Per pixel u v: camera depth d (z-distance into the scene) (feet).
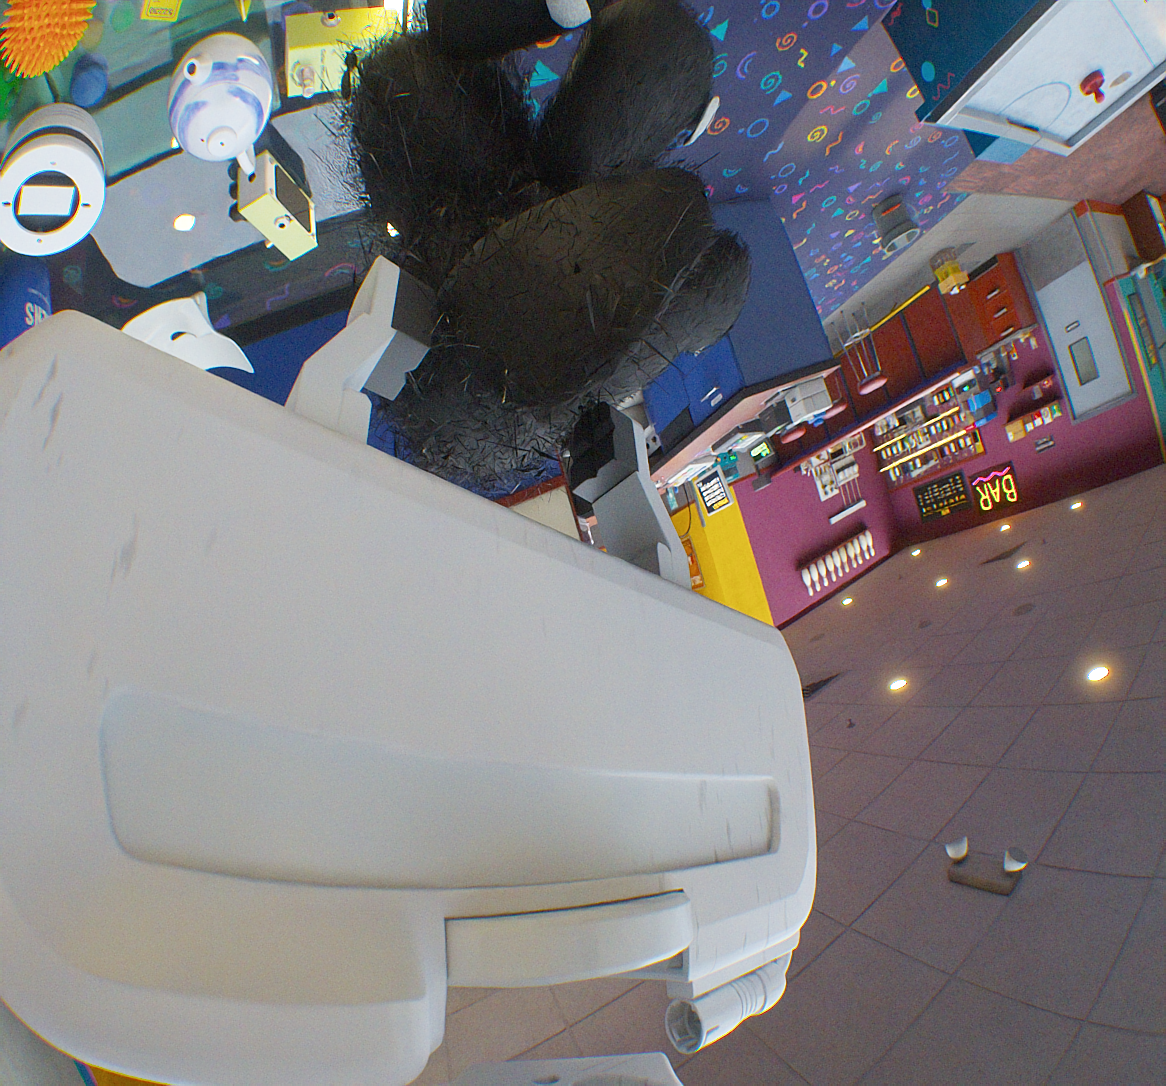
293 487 0.239
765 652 0.503
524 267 0.363
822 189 10.071
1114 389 17.006
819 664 19.230
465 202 0.511
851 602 25.393
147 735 0.169
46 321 0.169
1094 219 15.921
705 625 0.443
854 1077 4.524
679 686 0.395
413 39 0.517
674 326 0.615
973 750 9.049
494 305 0.364
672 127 0.537
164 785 0.168
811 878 0.444
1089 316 17.350
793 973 6.587
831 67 6.653
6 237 0.856
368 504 0.265
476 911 0.233
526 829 0.278
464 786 0.262
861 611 22.954
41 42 0.513
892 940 6.140
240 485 0.220
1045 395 20.353
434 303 0.390
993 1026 3.974
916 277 18.270
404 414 0.509
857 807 9.686
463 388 0.482
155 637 0.177
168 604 0.184
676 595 0.431
